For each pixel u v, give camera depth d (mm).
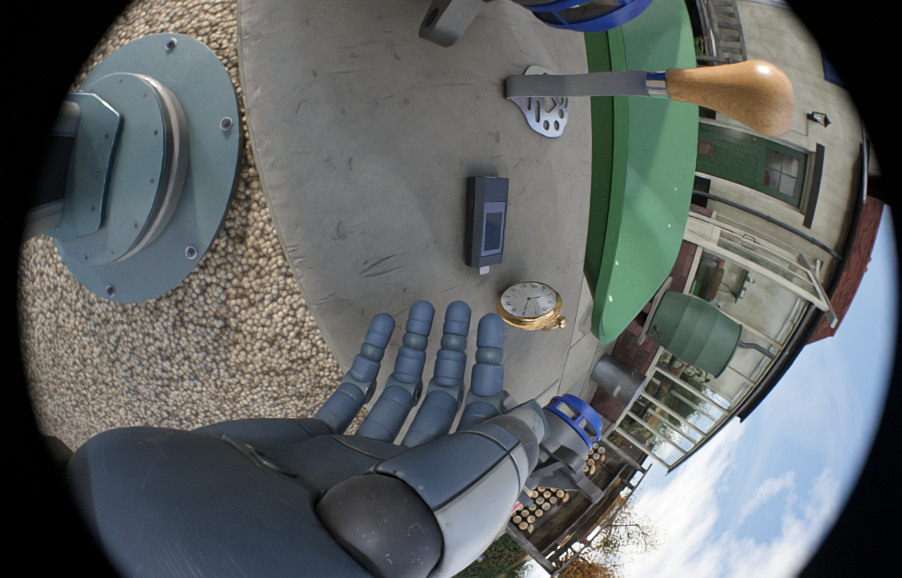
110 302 211
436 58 94
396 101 97
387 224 124
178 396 379
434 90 103
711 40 937
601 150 242
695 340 1353
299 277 109
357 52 75
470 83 111
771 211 1579
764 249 1310
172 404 369
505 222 154
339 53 71
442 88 105
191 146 234
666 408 2304
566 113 154
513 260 188
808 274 855
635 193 582
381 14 69
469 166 135
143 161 145
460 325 129
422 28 58
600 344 2321
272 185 85
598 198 275
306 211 98
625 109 174
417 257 142
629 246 508
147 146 140
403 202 123
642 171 555
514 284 193
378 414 100
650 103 437
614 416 3089
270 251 447
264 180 82
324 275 115
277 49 56
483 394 111
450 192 136
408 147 112
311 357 598
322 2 52
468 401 112
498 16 94
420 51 89
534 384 311
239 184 353
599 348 2361
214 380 444
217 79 204
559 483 170
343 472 52
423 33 58
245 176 354
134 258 222
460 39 94
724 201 2160
